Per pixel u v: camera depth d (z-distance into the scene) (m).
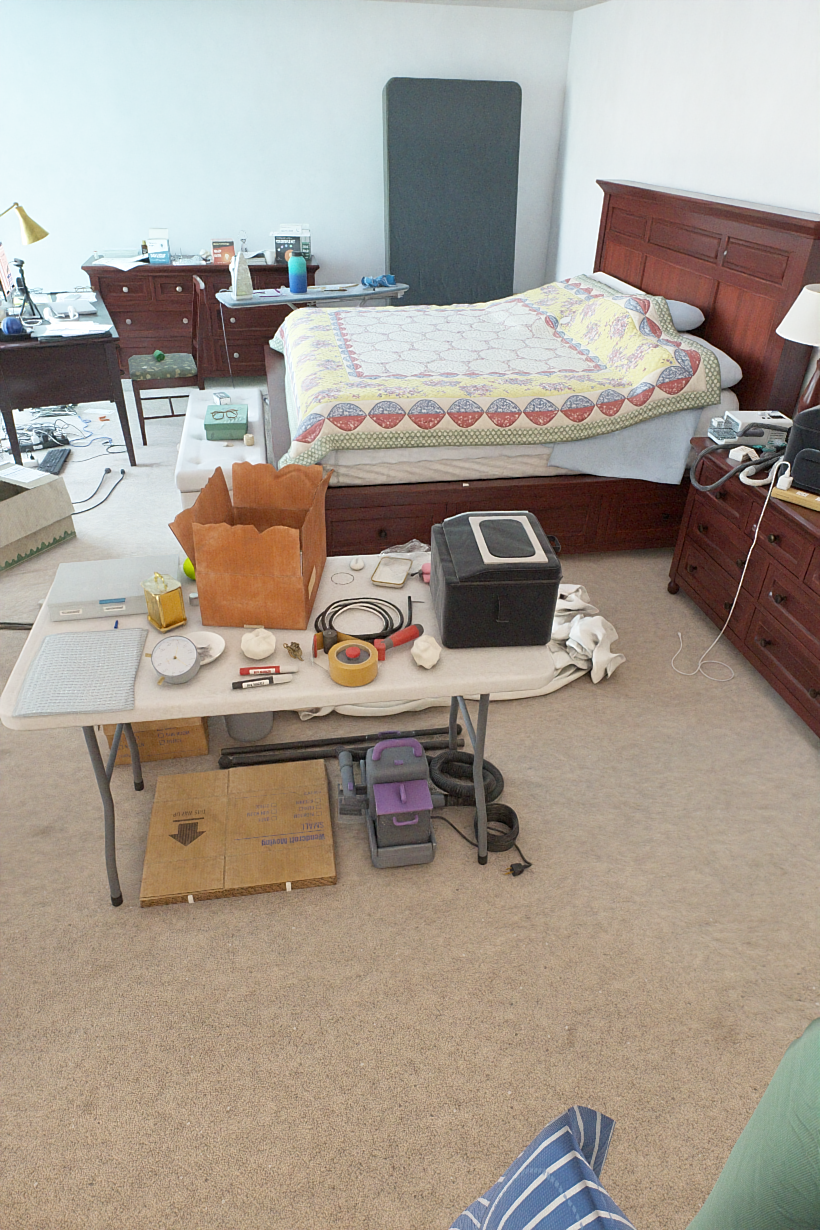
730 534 2.968
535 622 1.778
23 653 1.747
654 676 2.951
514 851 2.229
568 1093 1.678
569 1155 0.351
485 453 3.360
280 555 1.749
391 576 2.071
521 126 5.691
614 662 2.899
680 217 3.950
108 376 4.262
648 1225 1.480
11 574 3.476
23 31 4.896
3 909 2.028
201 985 1.865
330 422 3.144
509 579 1.704
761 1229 0.513
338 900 2.076
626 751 2.595
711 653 3.089
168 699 1.623
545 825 2.314
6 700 1.608
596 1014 1.828
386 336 4.064
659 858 2.221
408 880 2.136
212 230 5.691
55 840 2.223
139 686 1.658
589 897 2.103
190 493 3.413
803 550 2.563
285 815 2.262
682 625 3.256
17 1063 1.703
